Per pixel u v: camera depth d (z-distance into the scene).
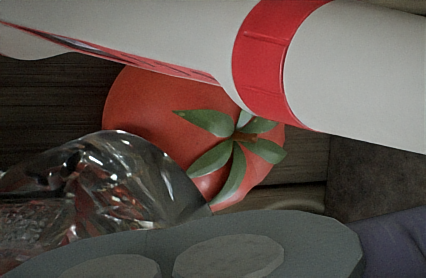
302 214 0.094
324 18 0.229
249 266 0.086
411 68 0.210
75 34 0.279
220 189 0.359
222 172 0.357
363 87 0.217
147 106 0.346
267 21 0.237
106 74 0.375
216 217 0.096
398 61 0.212
